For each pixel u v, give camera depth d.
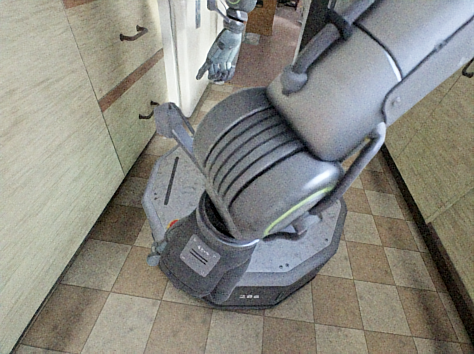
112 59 0.654
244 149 0.117
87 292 0.653
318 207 0.127
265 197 0.110
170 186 0.627
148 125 0.960
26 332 0.572
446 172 0.805
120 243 0.767
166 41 0.992
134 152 0.878
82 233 0.648
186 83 1.122
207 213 0.186
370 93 0.096
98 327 0.600
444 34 0.085
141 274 0.707
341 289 0.749
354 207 1.006
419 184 0.923
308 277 0.606
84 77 0.560
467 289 0.671
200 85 1.363
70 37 0.499
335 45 0.099
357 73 0.094
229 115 0.124
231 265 0.220
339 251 0.846
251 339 0.624
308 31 0.420
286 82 0.105
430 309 0.736
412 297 0.757
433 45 0.087
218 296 0.249
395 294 0.758
